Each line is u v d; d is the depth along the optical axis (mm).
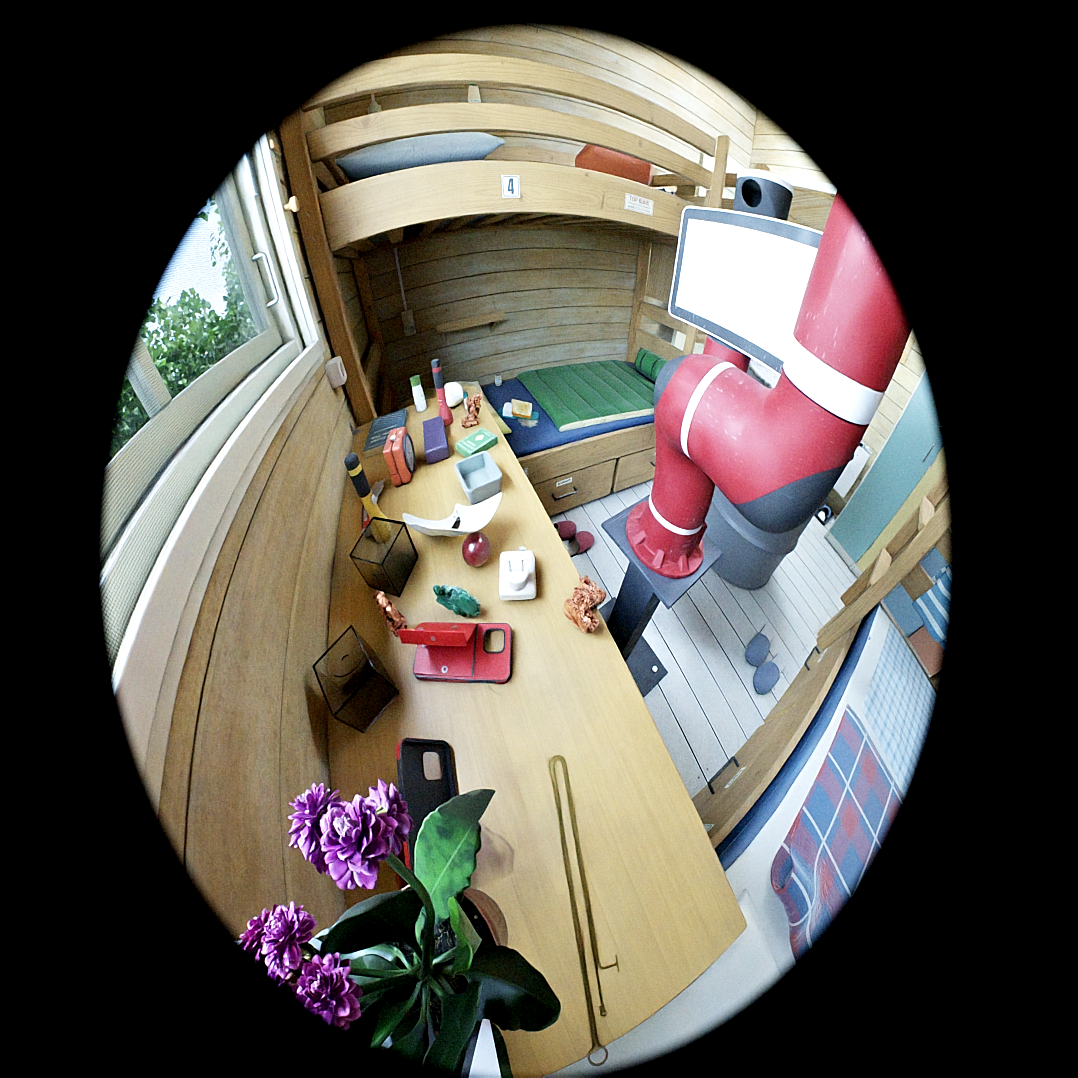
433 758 310
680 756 891
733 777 663
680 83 726
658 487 523
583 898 217
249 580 246
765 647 1028
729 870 390
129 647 69
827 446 166
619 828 257
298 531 389
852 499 1179
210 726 140
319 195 396
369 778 290
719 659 1091
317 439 522
